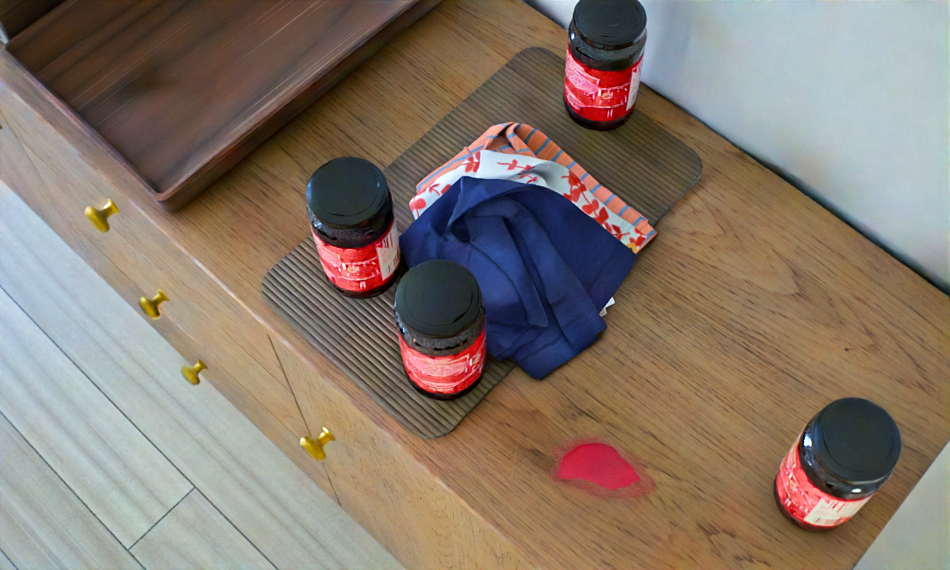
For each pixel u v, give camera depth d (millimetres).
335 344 979
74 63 1130
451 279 857
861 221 1040
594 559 890
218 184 1063
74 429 1857
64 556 1755
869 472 782
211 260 1025
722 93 1060
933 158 913
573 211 987
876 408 804
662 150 1067
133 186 1065
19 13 1099
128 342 1931
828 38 907
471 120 1088
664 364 968
